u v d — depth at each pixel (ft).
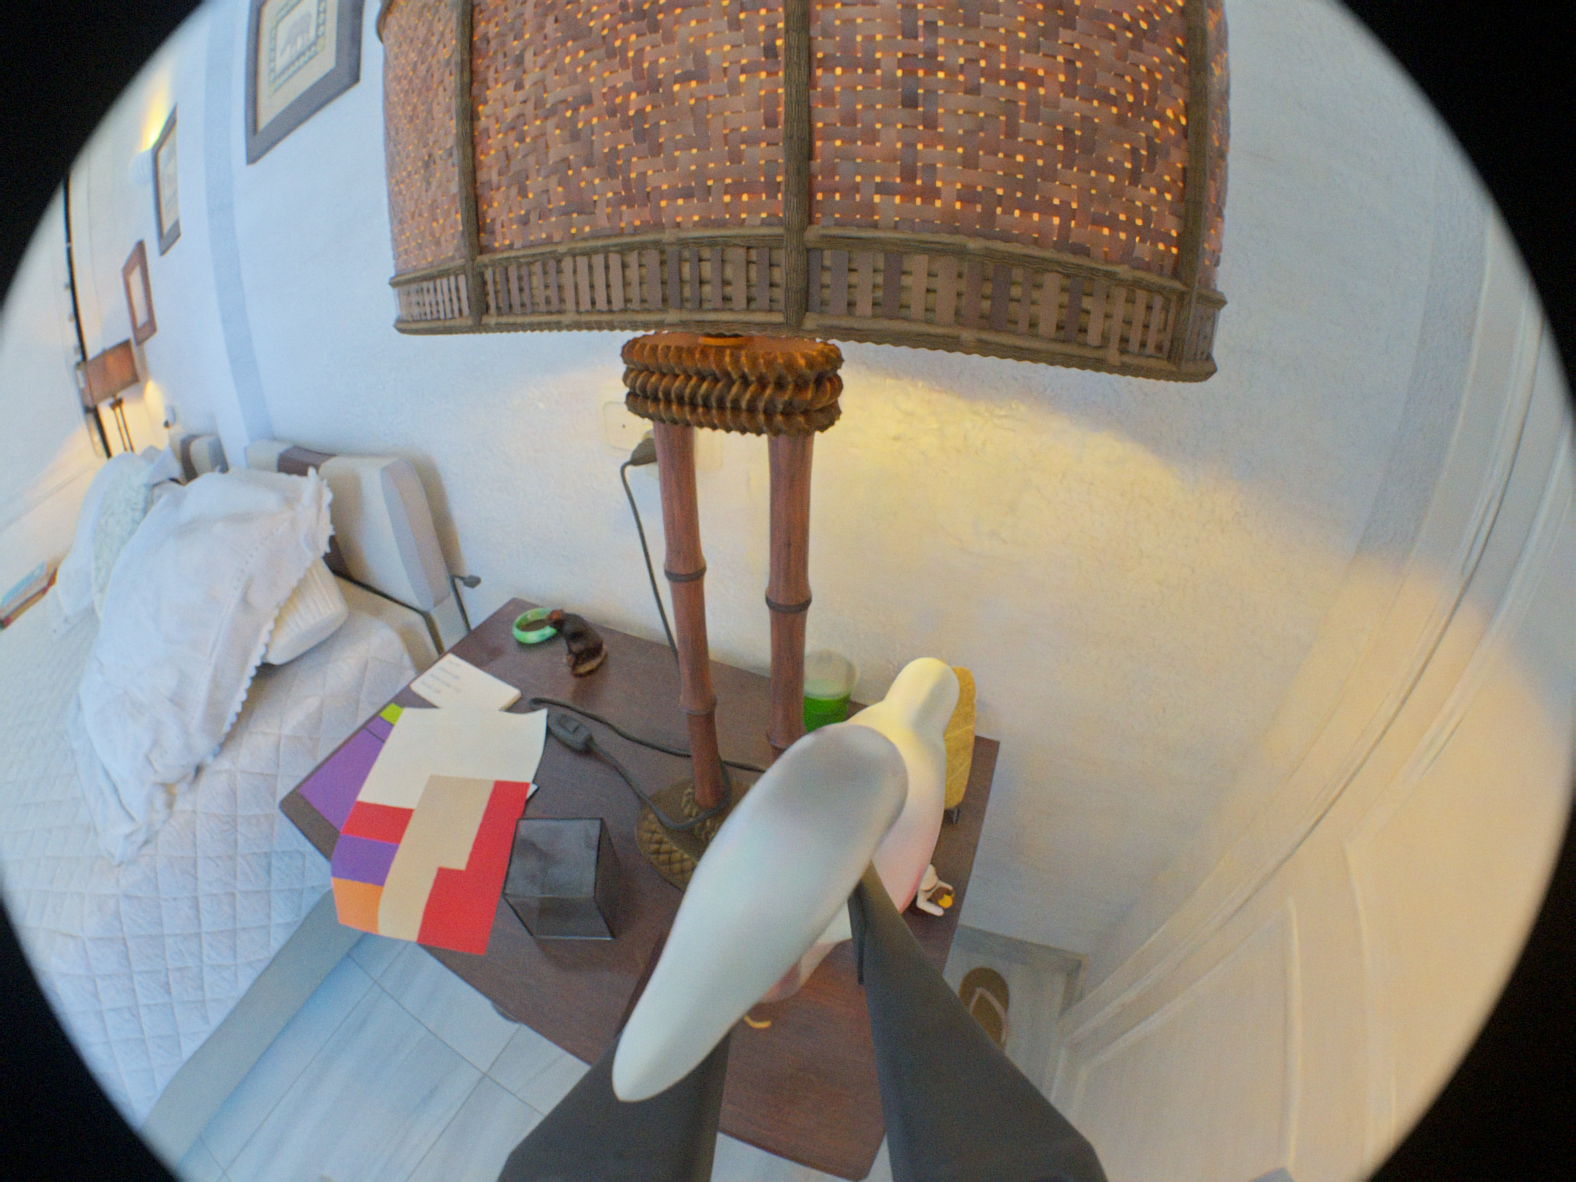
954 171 0.403
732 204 0.475
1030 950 2.871
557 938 1.458
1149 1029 1.640
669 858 1.642
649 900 1.585
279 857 2.163
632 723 2.173
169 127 2.201
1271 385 1.194
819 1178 2.039
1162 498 1.517
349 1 1.321
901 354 1.647
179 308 3.592
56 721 1.882
